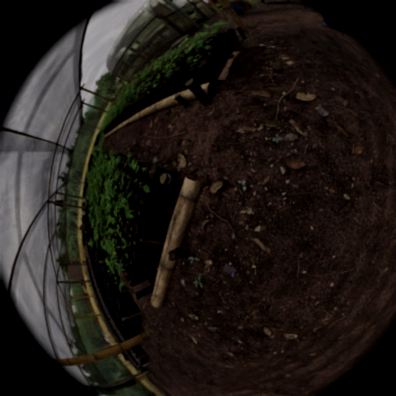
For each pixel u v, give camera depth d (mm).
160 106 1035
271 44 473
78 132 5595
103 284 1430
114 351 510
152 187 674
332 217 342
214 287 578
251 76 569
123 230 871
